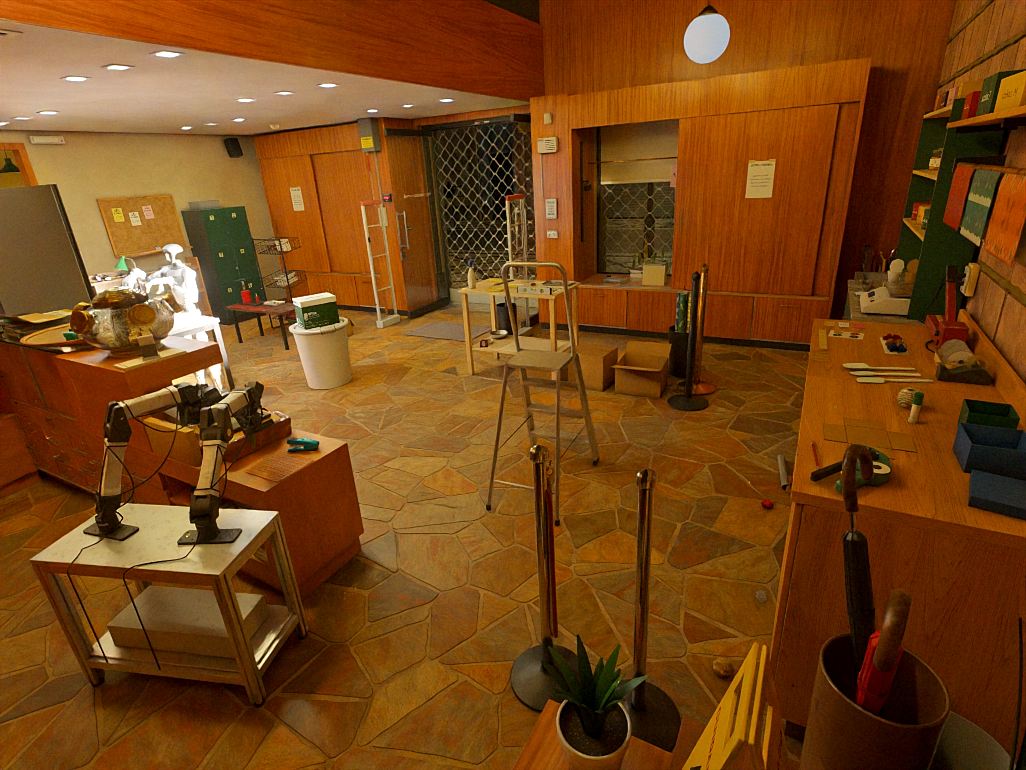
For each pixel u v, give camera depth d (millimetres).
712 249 5053
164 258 6787
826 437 1660
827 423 1745
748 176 4706
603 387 4393
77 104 4147
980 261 2495
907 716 1108
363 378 5030
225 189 7357
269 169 7448
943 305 2659
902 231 3421
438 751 1738
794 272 4792
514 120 5395
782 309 4934
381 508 3038
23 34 2311
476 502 3035
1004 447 1500
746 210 4805
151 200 6552
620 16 5230
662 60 5188
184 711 1924
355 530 2619
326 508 2433
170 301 2670
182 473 2420
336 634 2210
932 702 1039
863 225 4875
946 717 954
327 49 3333
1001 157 2268
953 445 1553
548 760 1544
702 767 1000
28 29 2248
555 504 2786
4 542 2941
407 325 6733
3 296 4043
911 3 4232
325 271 7610
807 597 1500
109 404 1892
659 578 2402
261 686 1915
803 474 1483
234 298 7227
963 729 1381
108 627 1994
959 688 1385
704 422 3789
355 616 2295
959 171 2265
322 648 2149
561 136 5357
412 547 2700
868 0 4345
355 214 7033
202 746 1800
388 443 3770
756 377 4500
